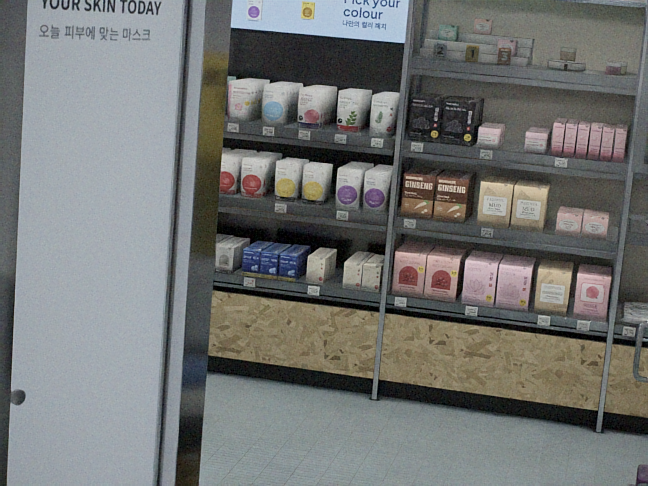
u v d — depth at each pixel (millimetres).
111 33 1827
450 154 5259
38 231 1788
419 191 5323
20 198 1755
